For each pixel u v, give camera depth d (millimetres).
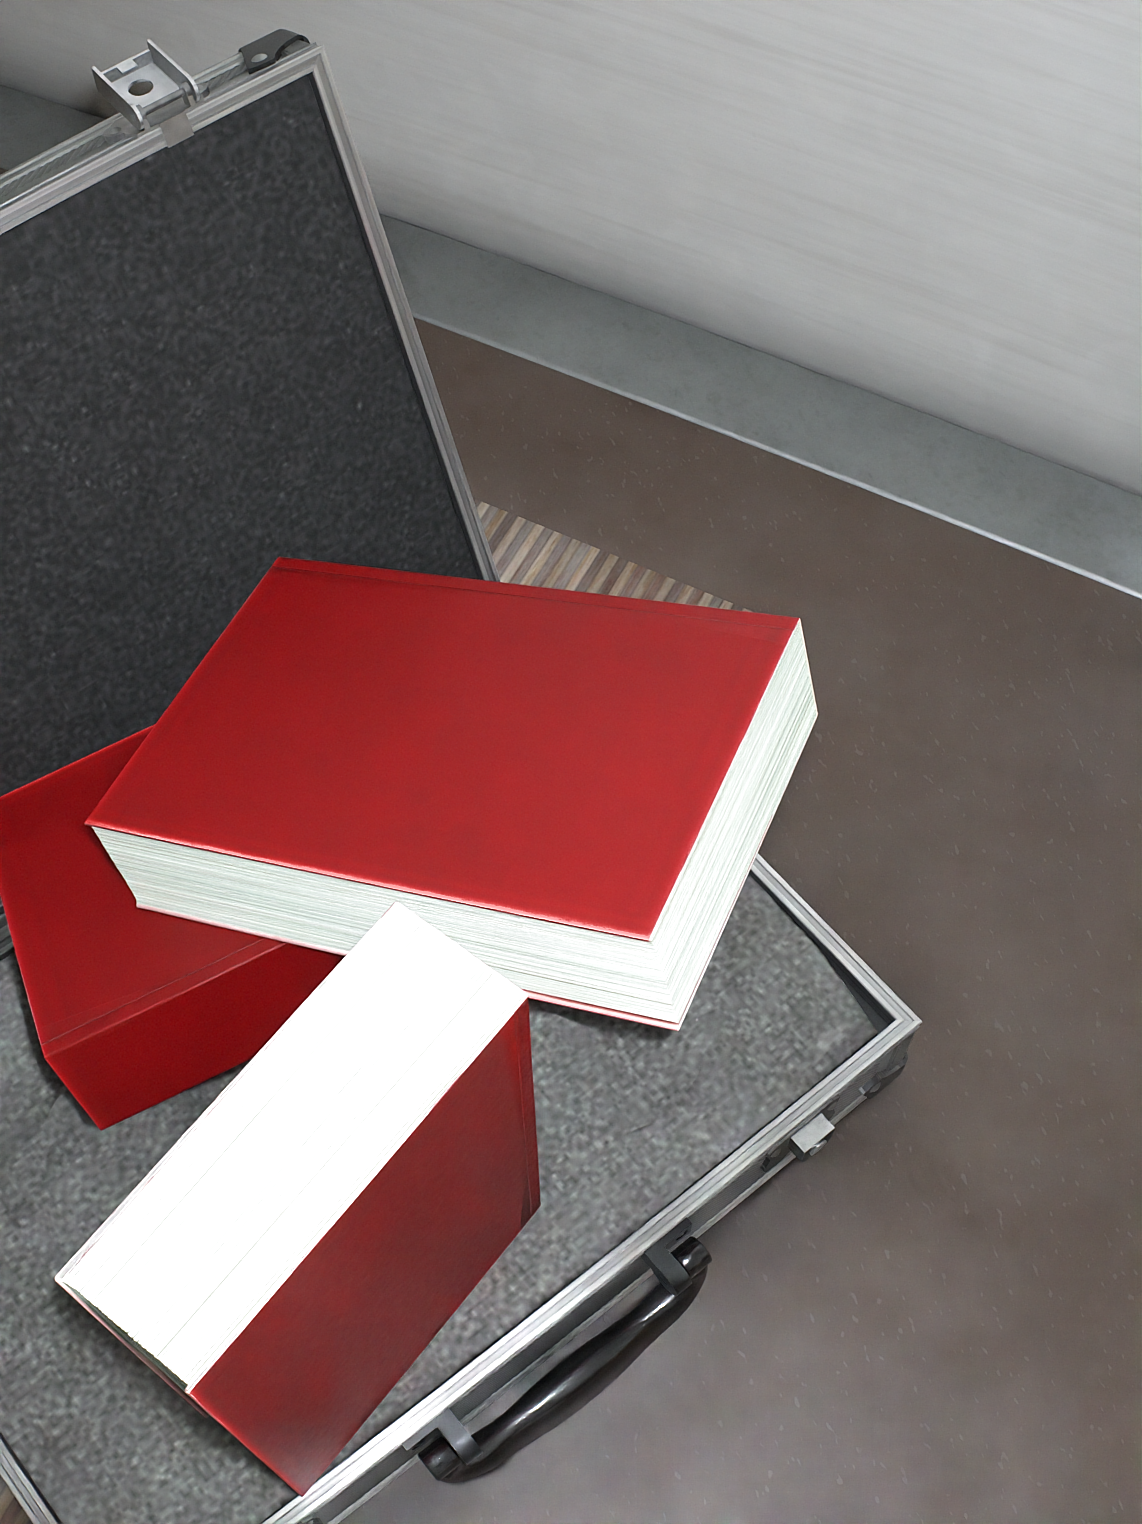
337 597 627
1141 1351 667
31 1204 634
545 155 880
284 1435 514
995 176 764
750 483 876
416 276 943
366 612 618
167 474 644
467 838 535
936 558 855
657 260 906
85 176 570
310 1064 458
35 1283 619
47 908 613
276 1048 460
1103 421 853
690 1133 653
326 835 547
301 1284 442
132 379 617
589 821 529
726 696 554
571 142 865
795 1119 654
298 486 682
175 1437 594
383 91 894
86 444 618
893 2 715
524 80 845
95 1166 642
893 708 812
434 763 560
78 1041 569
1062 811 786
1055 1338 670
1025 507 871
